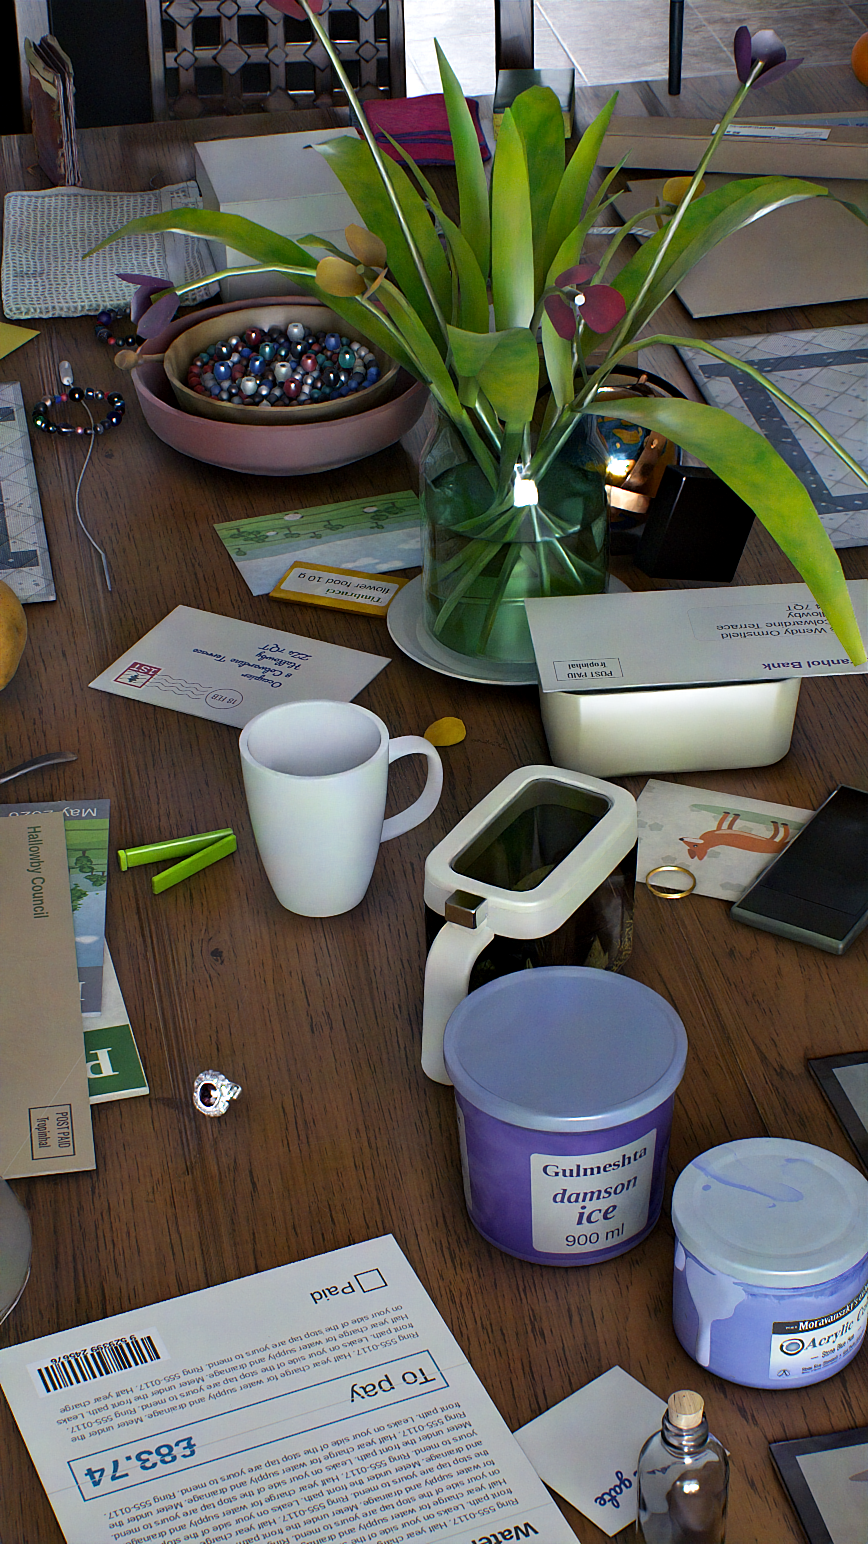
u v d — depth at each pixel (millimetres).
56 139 2621
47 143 2650
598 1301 1499
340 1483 1399
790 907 1749
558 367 1883
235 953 1740
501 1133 1475
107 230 2564
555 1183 1482
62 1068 1640
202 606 2064
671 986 1707
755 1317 1418
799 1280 1402
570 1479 1399
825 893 1760
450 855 1637
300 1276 1514
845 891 1761
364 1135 1604
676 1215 1432
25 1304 1503
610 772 1874
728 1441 1419
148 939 1752
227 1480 1402
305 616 2050
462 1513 1381
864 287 2455
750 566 2098
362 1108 1624
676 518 2016
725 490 2027
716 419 1797
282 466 2178
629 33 5088
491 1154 1490
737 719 1859
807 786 1872
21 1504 1394
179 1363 1465
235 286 2418
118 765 1903
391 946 1743
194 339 2286
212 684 1977
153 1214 1556
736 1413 1434
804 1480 1390
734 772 1886
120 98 4241
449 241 1843
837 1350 1440
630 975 1716
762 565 2099
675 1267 1456
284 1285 1509
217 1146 1600
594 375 1867
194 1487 1399
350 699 1959
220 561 2115
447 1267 1520
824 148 2621
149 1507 1389
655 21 5133
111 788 1881
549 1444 1418
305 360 2237
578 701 1838
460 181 1874
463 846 1647
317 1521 1380
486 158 2702
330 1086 1639
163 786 1883
